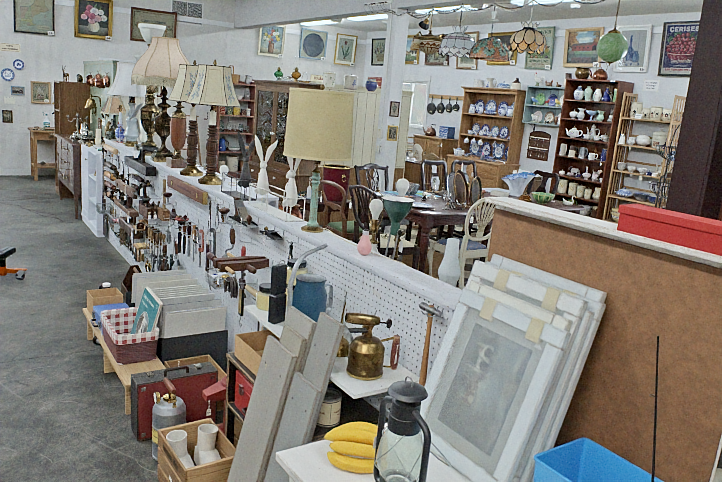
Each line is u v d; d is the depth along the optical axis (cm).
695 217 140.4
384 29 1236.2
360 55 1314.8
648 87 789.8
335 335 208.7
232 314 366.2
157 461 280.5
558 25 901.7
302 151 269.0
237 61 1170.7
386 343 235.5
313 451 169.2
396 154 869.5
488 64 1018.0
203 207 398.8
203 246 387.6
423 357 209.0
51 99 1011.3
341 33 1277.7
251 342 278.7
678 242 139.0
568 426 172.3
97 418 311.1
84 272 540.8
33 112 1001.0
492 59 650.6
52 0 971.5
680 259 142.9
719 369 136.4
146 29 498.9
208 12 1119.1
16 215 729.2
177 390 298.5
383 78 770.6
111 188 605.9
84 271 543.6
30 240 626.9
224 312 358.5
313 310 247.6
